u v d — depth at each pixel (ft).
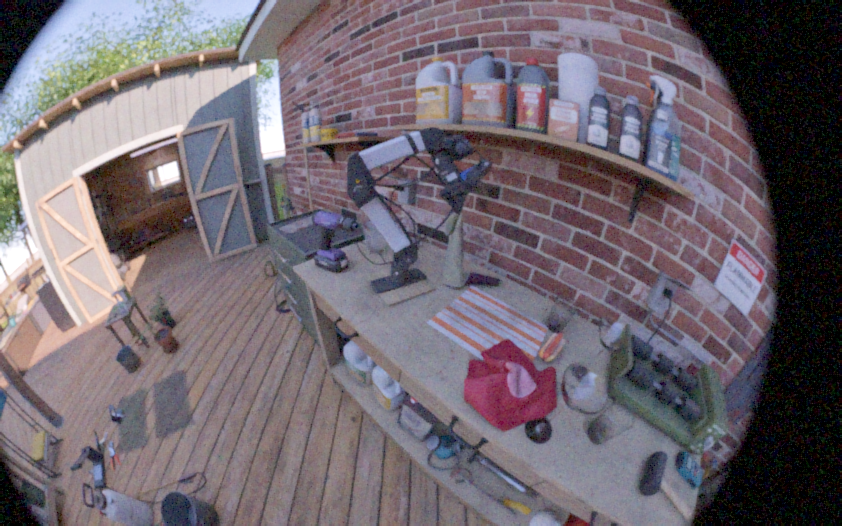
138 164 10.410
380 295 2.428
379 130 3.574
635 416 0.785
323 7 2.757
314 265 3.056
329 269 2.881
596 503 0.442
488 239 2.882
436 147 1.718
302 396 4.280
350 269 2.935
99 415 2.524
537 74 1.126
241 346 5.380
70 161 2.887
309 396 4.288
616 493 0.403
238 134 8.018
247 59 5.056
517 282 2.730
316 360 5.099
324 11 2.821
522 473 1.069
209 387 4.217
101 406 2.767
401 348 1.843
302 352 5.299
